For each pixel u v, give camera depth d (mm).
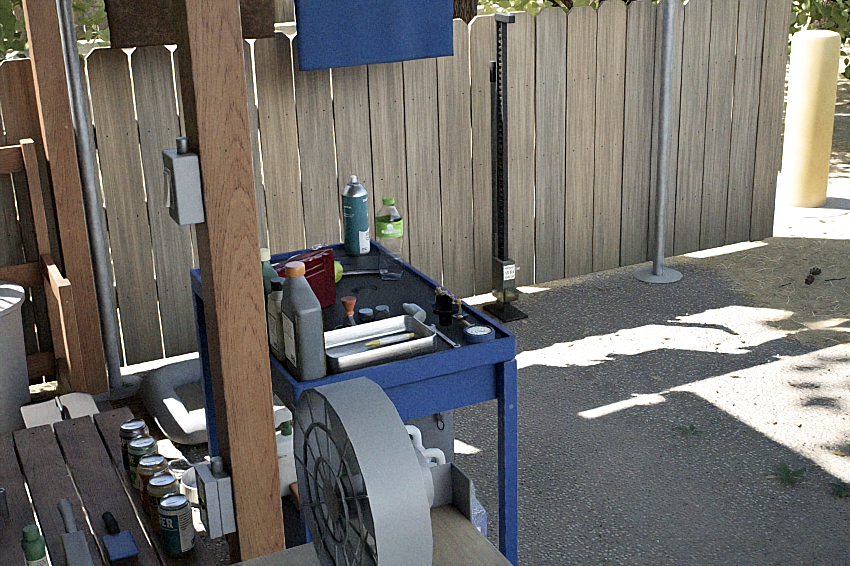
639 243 5178
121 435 2614
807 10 6658
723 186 5292
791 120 5951
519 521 3261
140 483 2464
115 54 3938
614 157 4977
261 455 2097
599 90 4840
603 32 4763
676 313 4722
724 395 3985
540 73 4689
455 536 1002
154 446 2544
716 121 5160
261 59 4165
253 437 2079
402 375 2327
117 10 3591
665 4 4726
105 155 4026
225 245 1945
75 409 3421
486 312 4791
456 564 962
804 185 6003
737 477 3451
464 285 4837
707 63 5042
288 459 3036
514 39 4592
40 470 2688
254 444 2084
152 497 2370
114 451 2766
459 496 1040
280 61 4198
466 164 4666
